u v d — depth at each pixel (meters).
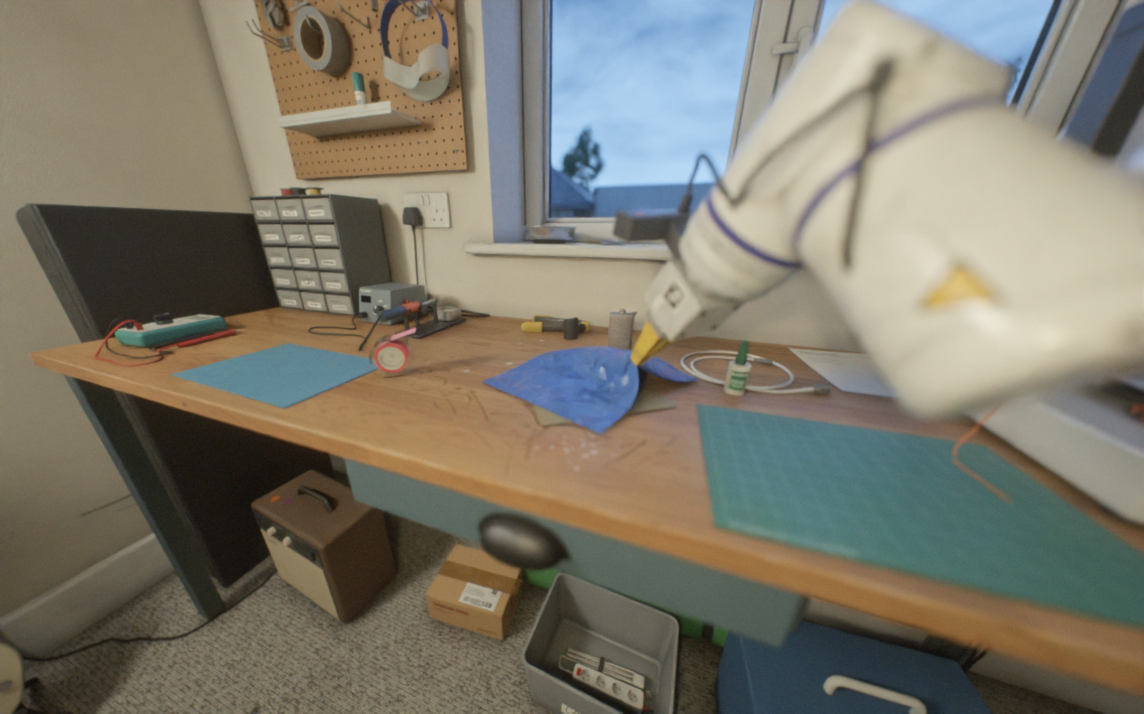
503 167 0.893
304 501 0.936
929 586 0.228
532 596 0.998
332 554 0.832
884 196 0.165
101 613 0.926
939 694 0.574
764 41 0.737
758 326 0.749
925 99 0.165
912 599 0.222
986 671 0.822
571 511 0.299
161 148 0.924
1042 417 0.343
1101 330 0.114
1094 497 0.295
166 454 0.844
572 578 0.885
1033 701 0.783
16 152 0.728
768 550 0.253
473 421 0.420
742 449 0.367
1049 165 0.135
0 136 0.709
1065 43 0.614
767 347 0.704
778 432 0.399
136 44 0.860
